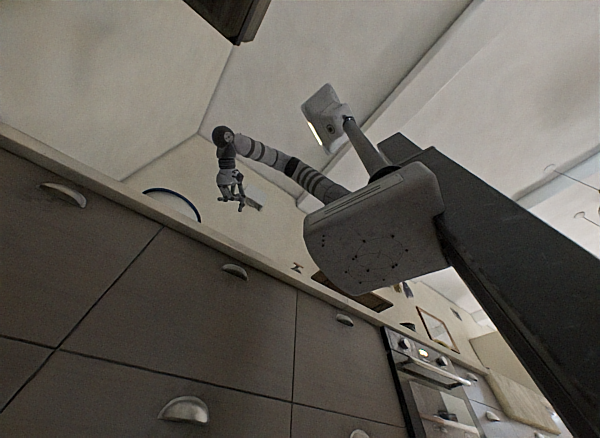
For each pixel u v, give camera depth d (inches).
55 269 17.32
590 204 100.38
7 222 17.32
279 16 63.72
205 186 68.53
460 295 149.78
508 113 77.75
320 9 62.49
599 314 8.60
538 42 65.38
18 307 14.88
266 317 26.58
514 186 95.91
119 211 23.59
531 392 65.12
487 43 60.79
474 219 14.38
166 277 22.24
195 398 17.54
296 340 27.15
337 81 73.41
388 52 68.09
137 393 15.78
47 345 14.64
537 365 10.37
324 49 68.17
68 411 13.47
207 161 77.94
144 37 32.41
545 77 70.75
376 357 34.43
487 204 14.61
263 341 24.35
